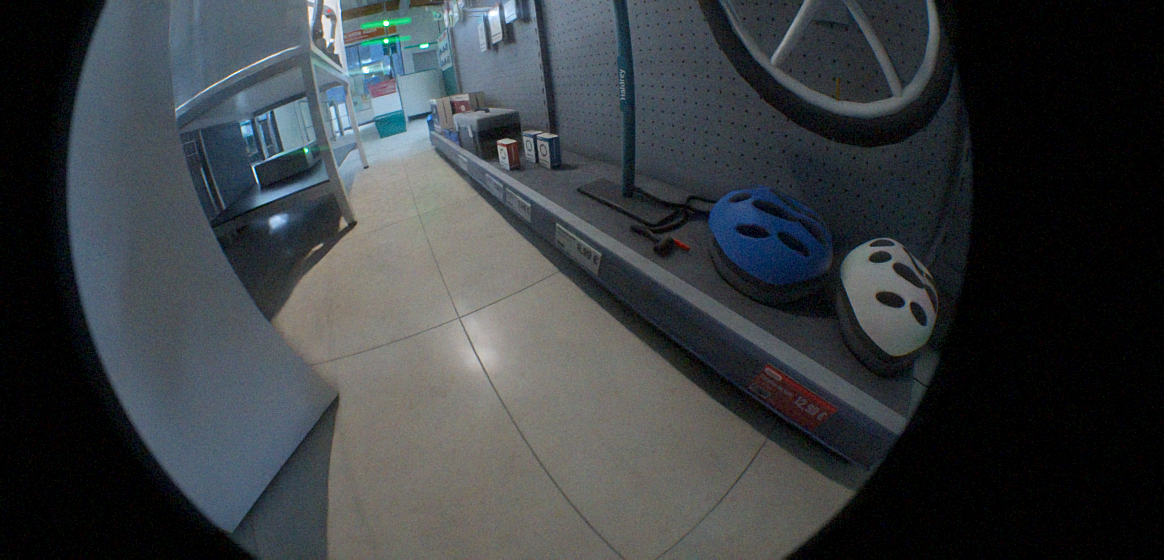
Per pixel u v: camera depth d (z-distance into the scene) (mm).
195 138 702
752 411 197
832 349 122
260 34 549
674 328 328
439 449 257
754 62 263
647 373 343
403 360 423
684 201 548
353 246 848
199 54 390
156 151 86
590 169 838
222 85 517
